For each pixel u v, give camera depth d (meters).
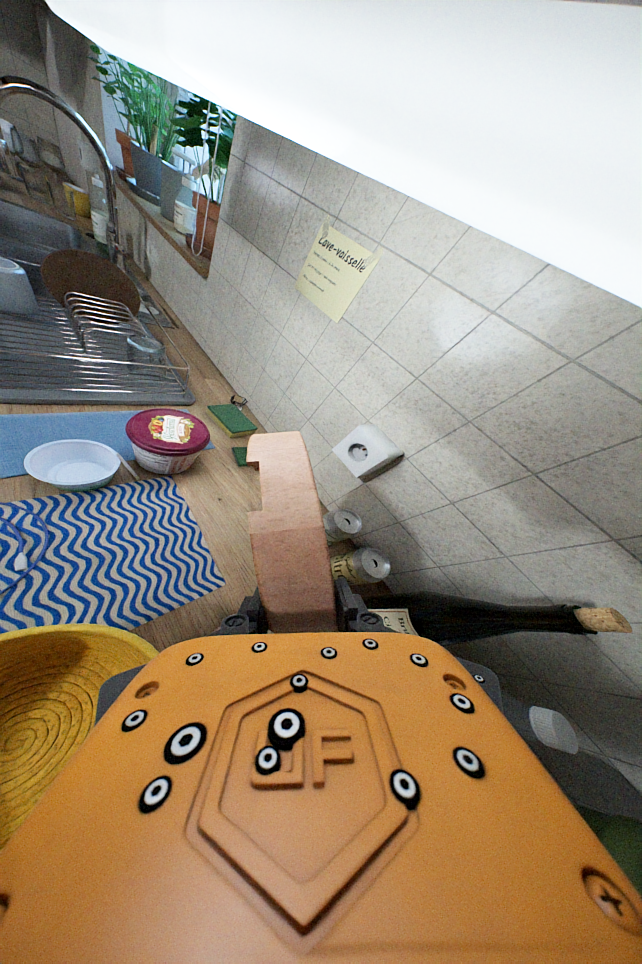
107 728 0.056
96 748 0.052
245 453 0.543
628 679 0.268
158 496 0.409
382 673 0.070
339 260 0.370
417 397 0.345
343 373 0.423
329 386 0.453
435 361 0.317
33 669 0.239
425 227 0.286
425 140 0.059
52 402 0.432
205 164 0.697
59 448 0.349
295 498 0.132
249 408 0.675
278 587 0.125
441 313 0.298
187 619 0.321
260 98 0.095
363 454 0.404
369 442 0.371
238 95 0.109
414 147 0.062
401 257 0.312
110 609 0.295
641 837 0.210
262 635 0.087
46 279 0.495
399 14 0.053
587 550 0.263
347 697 0.062
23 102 1.179
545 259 0.075
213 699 0.062
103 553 0.325
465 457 0.323
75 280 0.521
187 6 0.094
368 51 0.059
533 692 0.344
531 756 0.051
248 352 0.605
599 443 0.236
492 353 0.274
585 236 0.052
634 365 0.209
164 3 0.102
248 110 0.122
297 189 0.389
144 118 0.696
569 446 0.251
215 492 0.461
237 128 0.440
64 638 0.236
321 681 0.068
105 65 0.754
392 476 0.410
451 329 0.295
